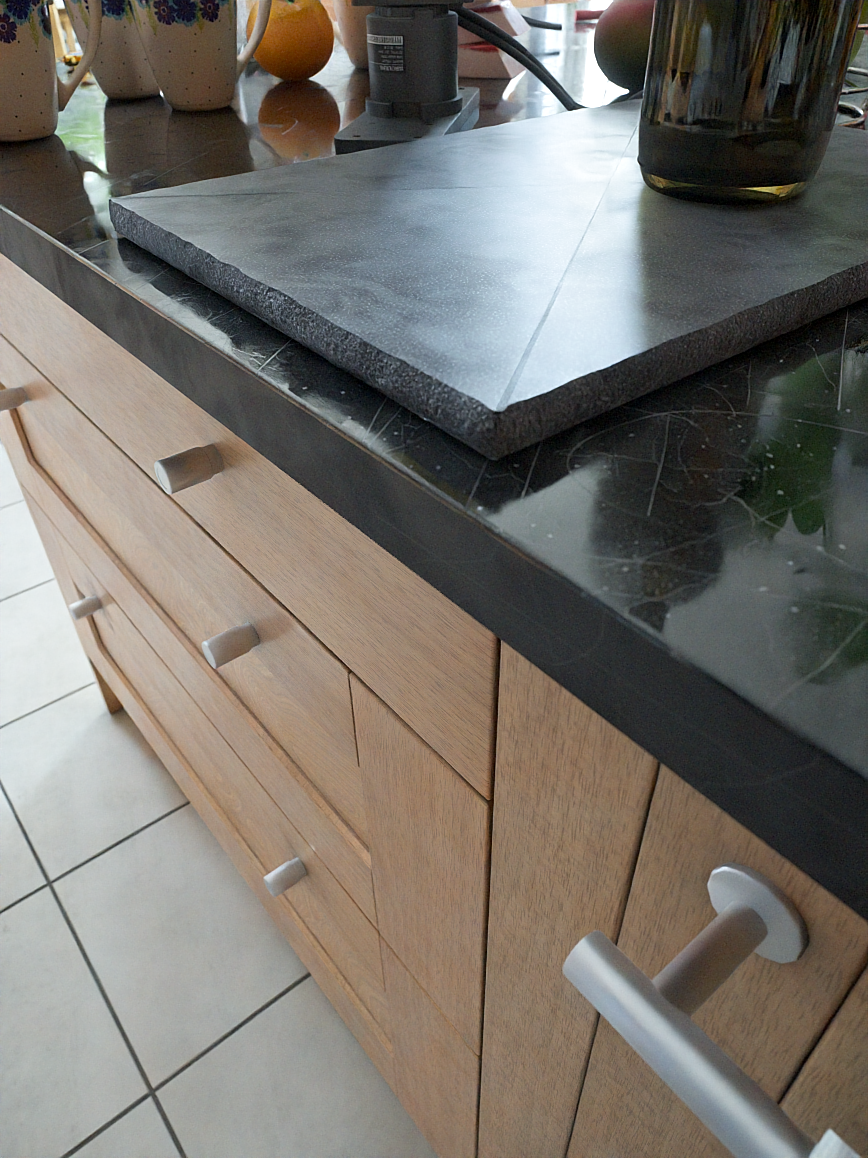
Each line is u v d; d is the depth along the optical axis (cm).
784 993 25.5
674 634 18.2
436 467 23.8
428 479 23.3
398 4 54.8
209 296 34.8
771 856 23.4
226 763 78.6
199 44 63.2
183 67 64.1
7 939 108.1
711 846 25.4
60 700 140.8
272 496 41.7
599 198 39.0
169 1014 100.4
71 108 69.2
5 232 47.9
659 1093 35.1
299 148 56.0
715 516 21.7
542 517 21.8
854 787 15.5
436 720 37.3
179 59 63.6
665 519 21.6
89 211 45.1
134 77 70.3
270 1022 99.4
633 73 65.8
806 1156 19.3
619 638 19.1
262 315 32.0
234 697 67.4
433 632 34.0
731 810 18.5
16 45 55.0
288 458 29.6
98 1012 100.7
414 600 34.2
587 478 23.2
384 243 34.4
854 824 15.9
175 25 62.0
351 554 37.2
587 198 39.0
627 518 21.7
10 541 177.0
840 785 15.7
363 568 36.8
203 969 104.6
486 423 23.1
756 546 20.6
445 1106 66.0
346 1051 96.7
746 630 18.3
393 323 27.8
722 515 21.7
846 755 15.6
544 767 31.4
